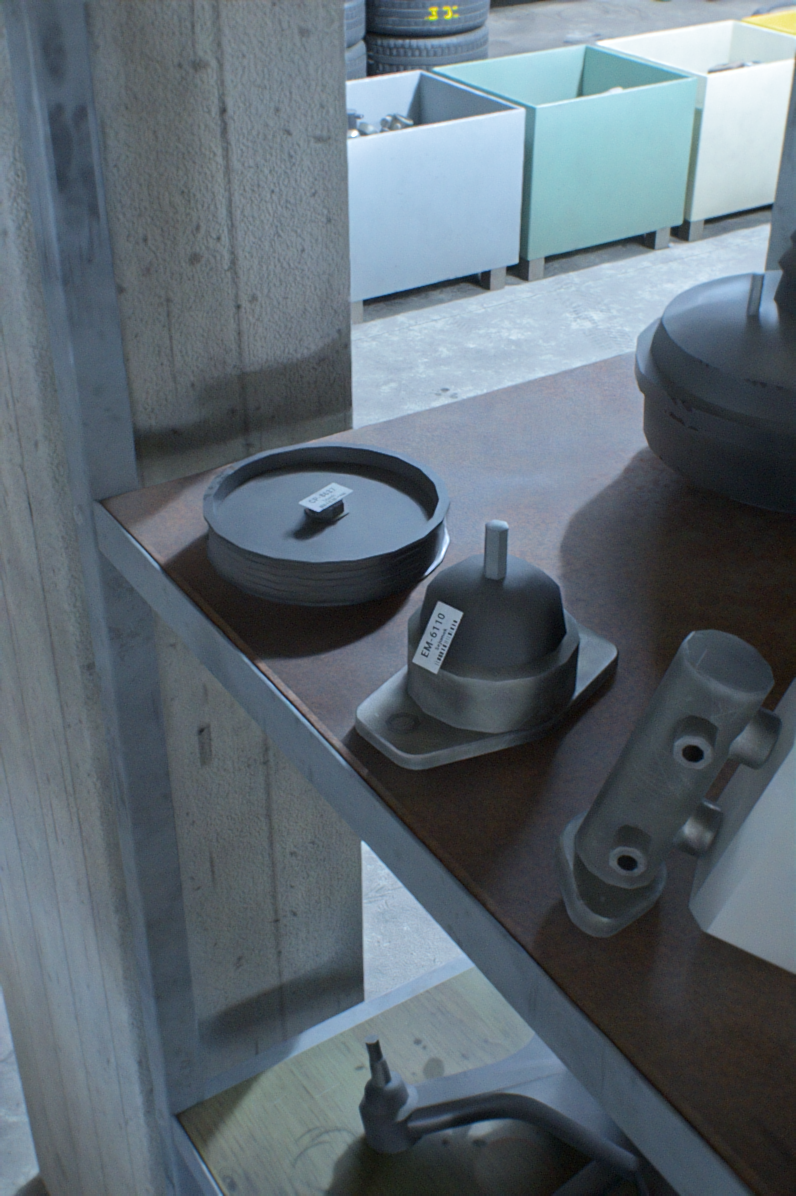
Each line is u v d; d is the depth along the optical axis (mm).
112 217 947
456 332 4625
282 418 1092
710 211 5263
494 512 923
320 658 789
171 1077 1236
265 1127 1248
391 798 693
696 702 558
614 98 4795
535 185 4782
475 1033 1332
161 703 1044
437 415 1040
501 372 4367
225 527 868
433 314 4751
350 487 909
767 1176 521
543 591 717
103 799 1167
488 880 646
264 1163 1219
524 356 4466
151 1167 1413
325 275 1055
